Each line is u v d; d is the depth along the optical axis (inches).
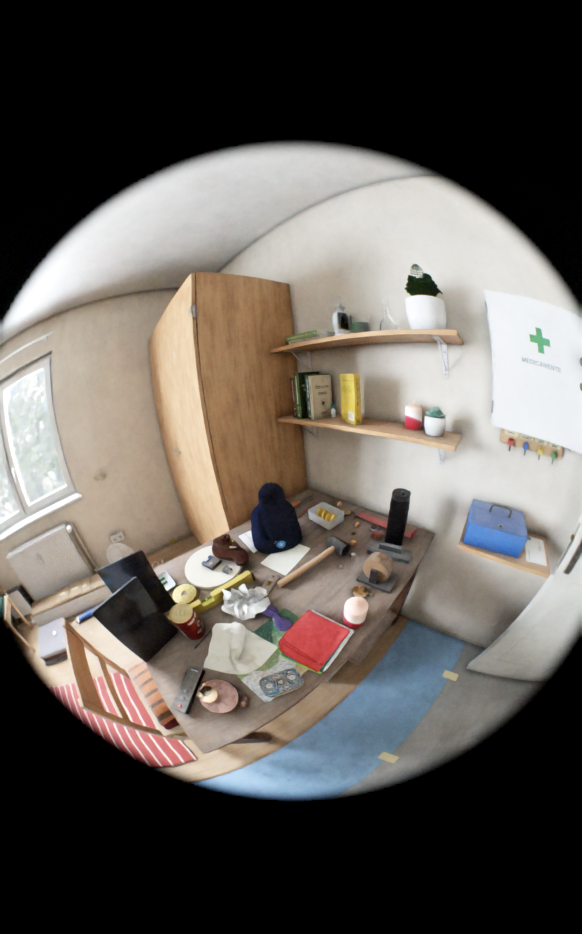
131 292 46.21
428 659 33.25
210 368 34.68
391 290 26.62
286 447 51.06
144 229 18.60
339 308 31.18
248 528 43.35
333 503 49.11
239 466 43.72
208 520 55.99
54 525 45.18
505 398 17.45
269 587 29.51
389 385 34.65
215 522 51.37
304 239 31.10
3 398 20.78
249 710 12.85
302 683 15.59
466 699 18.16
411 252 20.25
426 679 28.37
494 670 19.80
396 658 36.42
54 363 35.35
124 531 67.91
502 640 19.57
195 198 15.09
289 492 54.97
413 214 14.65
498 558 19.90
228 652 19.44
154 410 68.75
